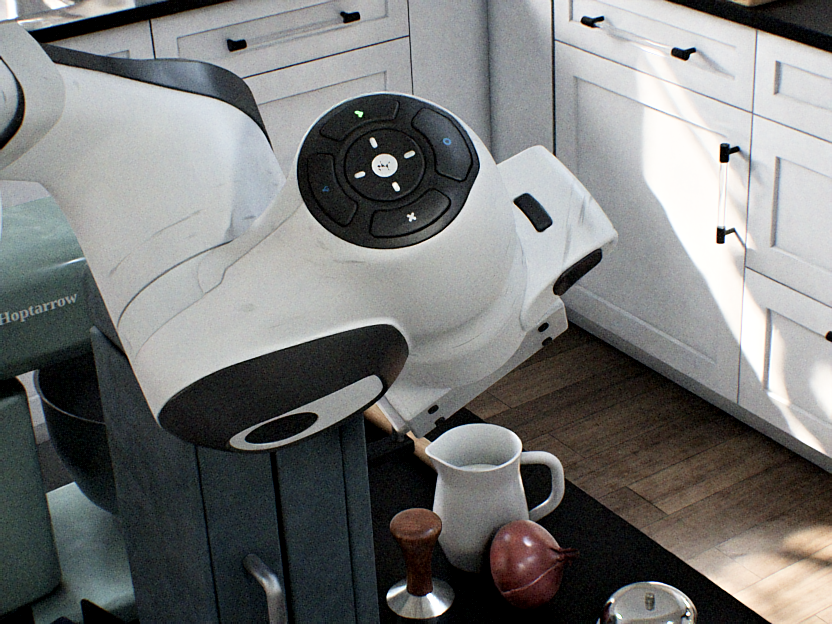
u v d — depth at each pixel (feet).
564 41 10.742
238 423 2.126
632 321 11.054
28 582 4.293
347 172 2.012
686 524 9.780
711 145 9.828
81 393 4.749
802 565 9.353
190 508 2.998
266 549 3.130
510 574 4.258
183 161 2.182
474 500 4.397
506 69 11.434
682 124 10.001
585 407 11.070
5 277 3.924
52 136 2.059
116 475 3.349
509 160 2.520
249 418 2.120
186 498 3.000
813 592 9.125
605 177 10.853
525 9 11.016
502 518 4.428
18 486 4.165
